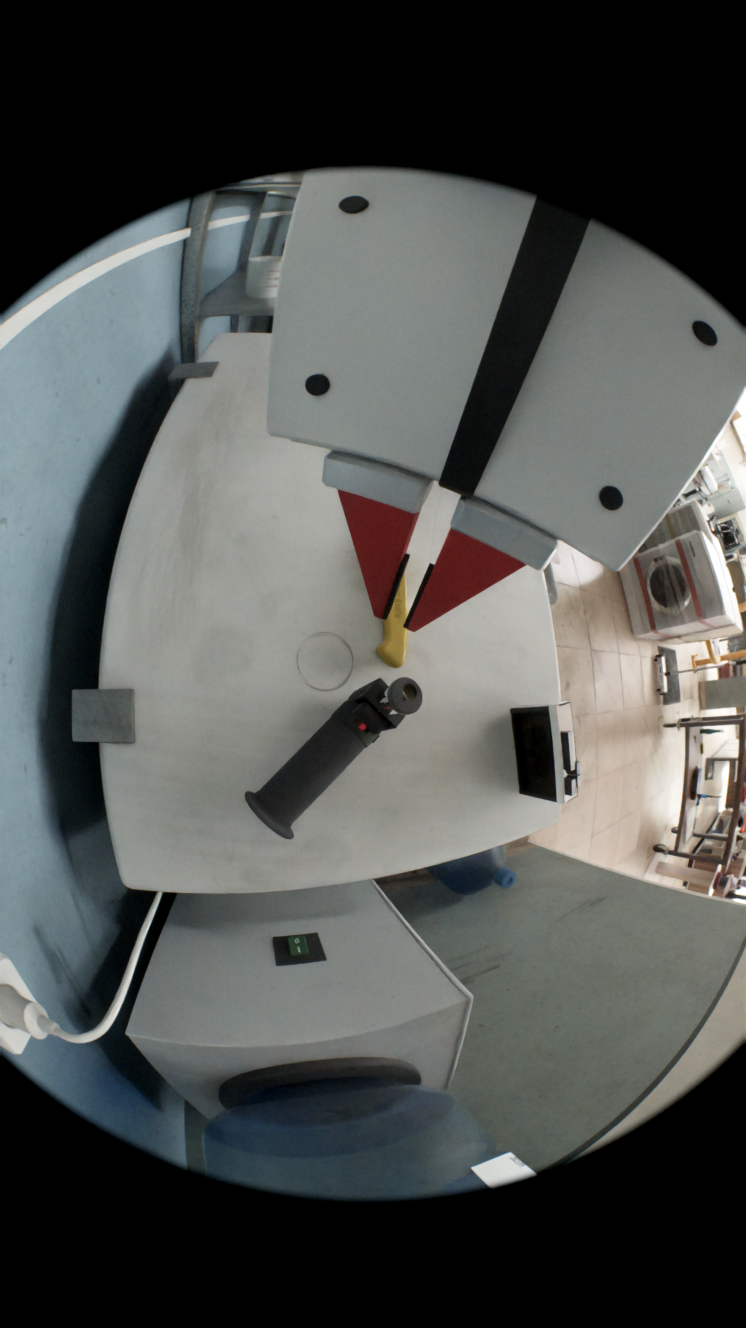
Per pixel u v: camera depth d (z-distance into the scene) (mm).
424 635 356
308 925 353
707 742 2623
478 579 101
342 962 276
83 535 293
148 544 271
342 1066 145
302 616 317
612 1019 263
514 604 406
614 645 1817
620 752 1744
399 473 78
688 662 2440
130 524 265
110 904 298
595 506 56
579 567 1774
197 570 287
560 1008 368
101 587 375
